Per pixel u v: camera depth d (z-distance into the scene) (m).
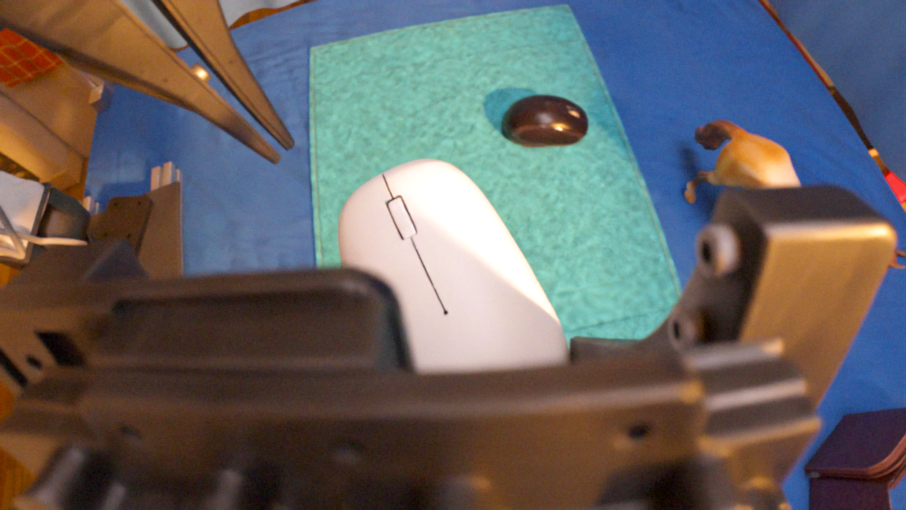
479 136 0.533
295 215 0.517
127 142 0.585
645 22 0.596
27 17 0.062
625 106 0.543
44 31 0.065
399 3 0.636
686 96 0.544
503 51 0.581
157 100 0.610
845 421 0.377
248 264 0.498
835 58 0.526
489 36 0.592
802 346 0.052
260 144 0.120
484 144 0.529
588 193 0.498
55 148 1.392
